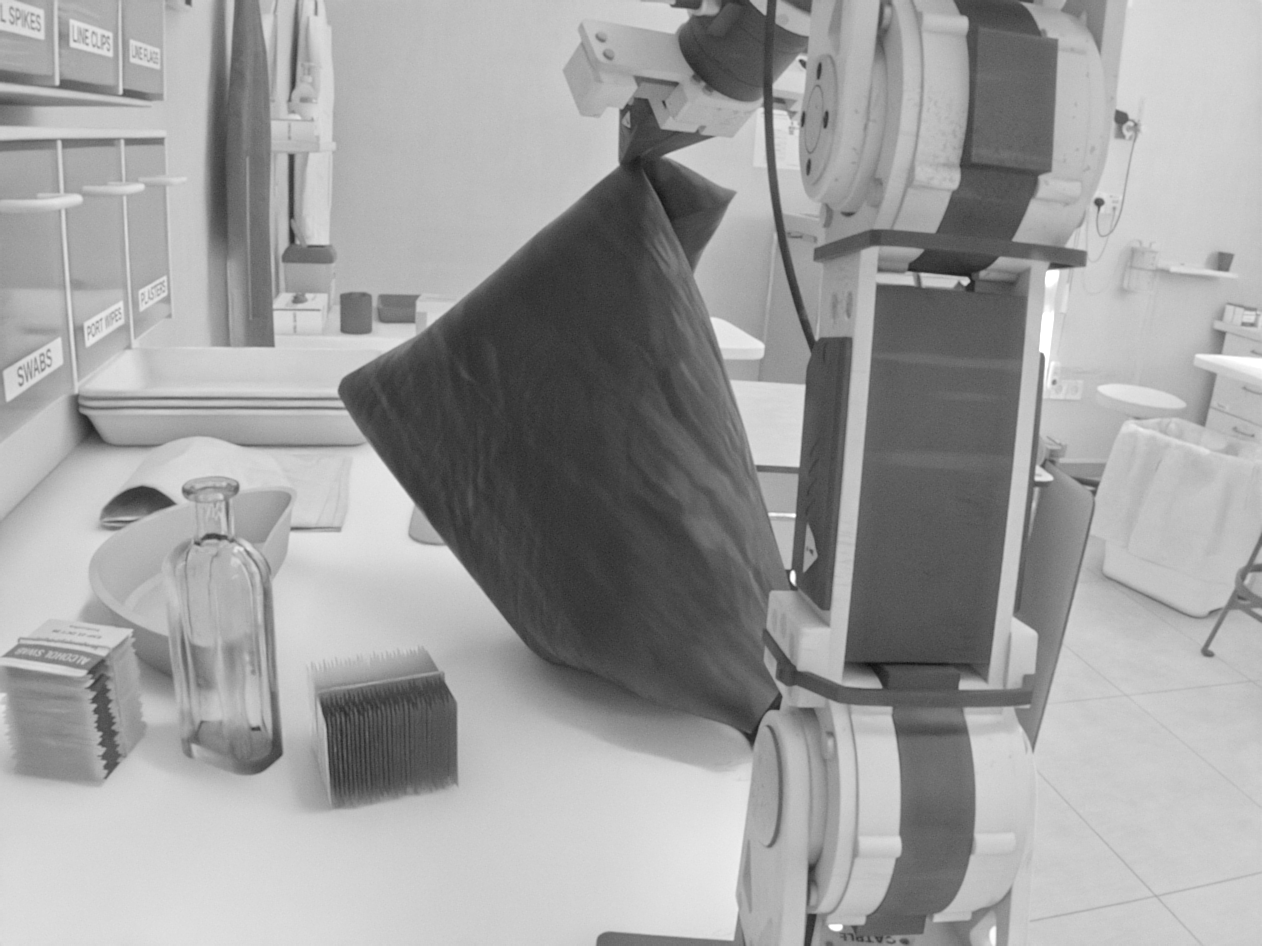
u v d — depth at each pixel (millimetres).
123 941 368
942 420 273
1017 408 274
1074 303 3956
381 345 2263
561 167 3364
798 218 3277
